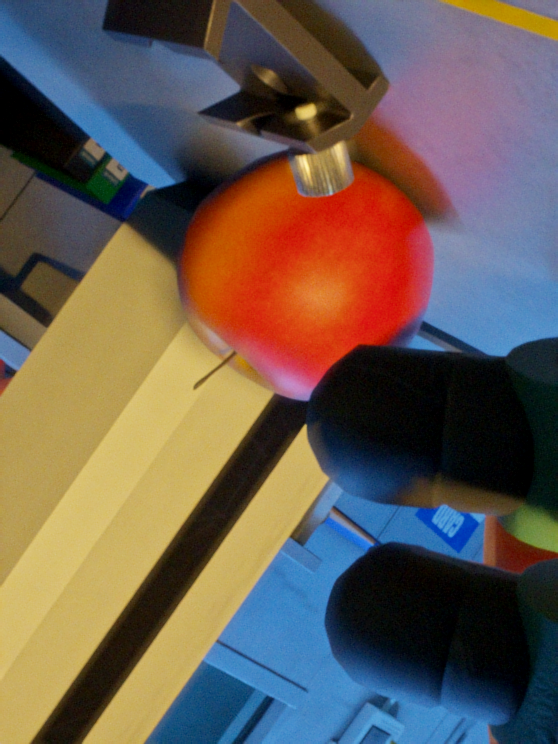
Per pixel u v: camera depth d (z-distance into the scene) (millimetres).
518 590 108
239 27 288
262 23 279
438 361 108
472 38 249
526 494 106
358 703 4423
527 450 105
